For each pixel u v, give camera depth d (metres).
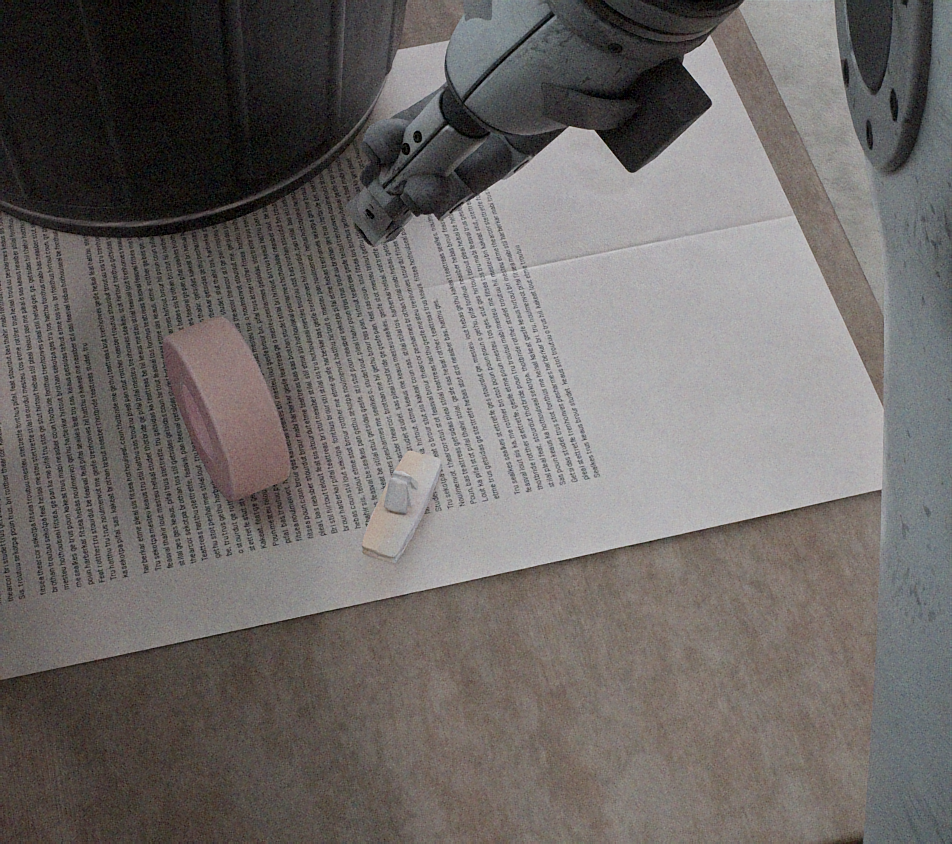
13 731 0.800
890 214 0.277
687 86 0.604
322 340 0.910
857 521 0.849
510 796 0.780
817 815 0.772
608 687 0.806
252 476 0.825
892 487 0.298
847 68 0.287
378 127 0.635
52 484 0.868
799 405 0.884
